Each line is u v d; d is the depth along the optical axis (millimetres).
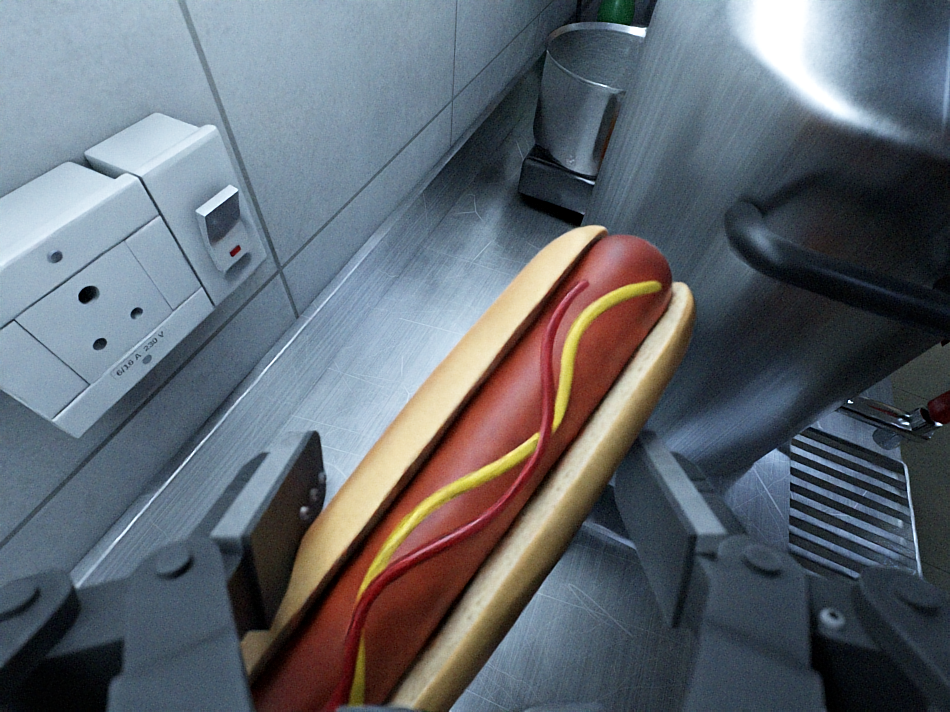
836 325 180
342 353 475
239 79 254
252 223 253
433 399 100
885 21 126
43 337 175
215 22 229
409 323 505
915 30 124
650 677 337
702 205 178
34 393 179
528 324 105
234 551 79
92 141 198
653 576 94
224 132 258
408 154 472
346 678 88
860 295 130
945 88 123
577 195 607
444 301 528
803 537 402
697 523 81
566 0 796
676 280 204
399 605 91
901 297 128
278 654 96
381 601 91
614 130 234
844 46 131
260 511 83
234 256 244
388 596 91
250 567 80
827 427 475
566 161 581
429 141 506
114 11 187
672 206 190
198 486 342
